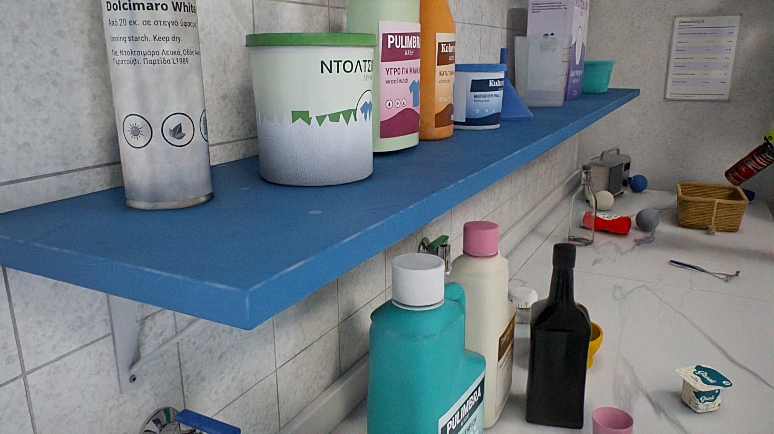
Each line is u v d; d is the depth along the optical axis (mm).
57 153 462
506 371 899
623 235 1792
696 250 1650
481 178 575
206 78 590
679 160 2330
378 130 635
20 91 431
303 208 433
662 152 2351
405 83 646
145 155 420
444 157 645
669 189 2372
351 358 931
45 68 445
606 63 1618
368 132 524
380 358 633
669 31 2239
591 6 2344
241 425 705
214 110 605
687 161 2317
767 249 1654
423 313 629
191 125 430
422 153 672
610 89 1865
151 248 345
